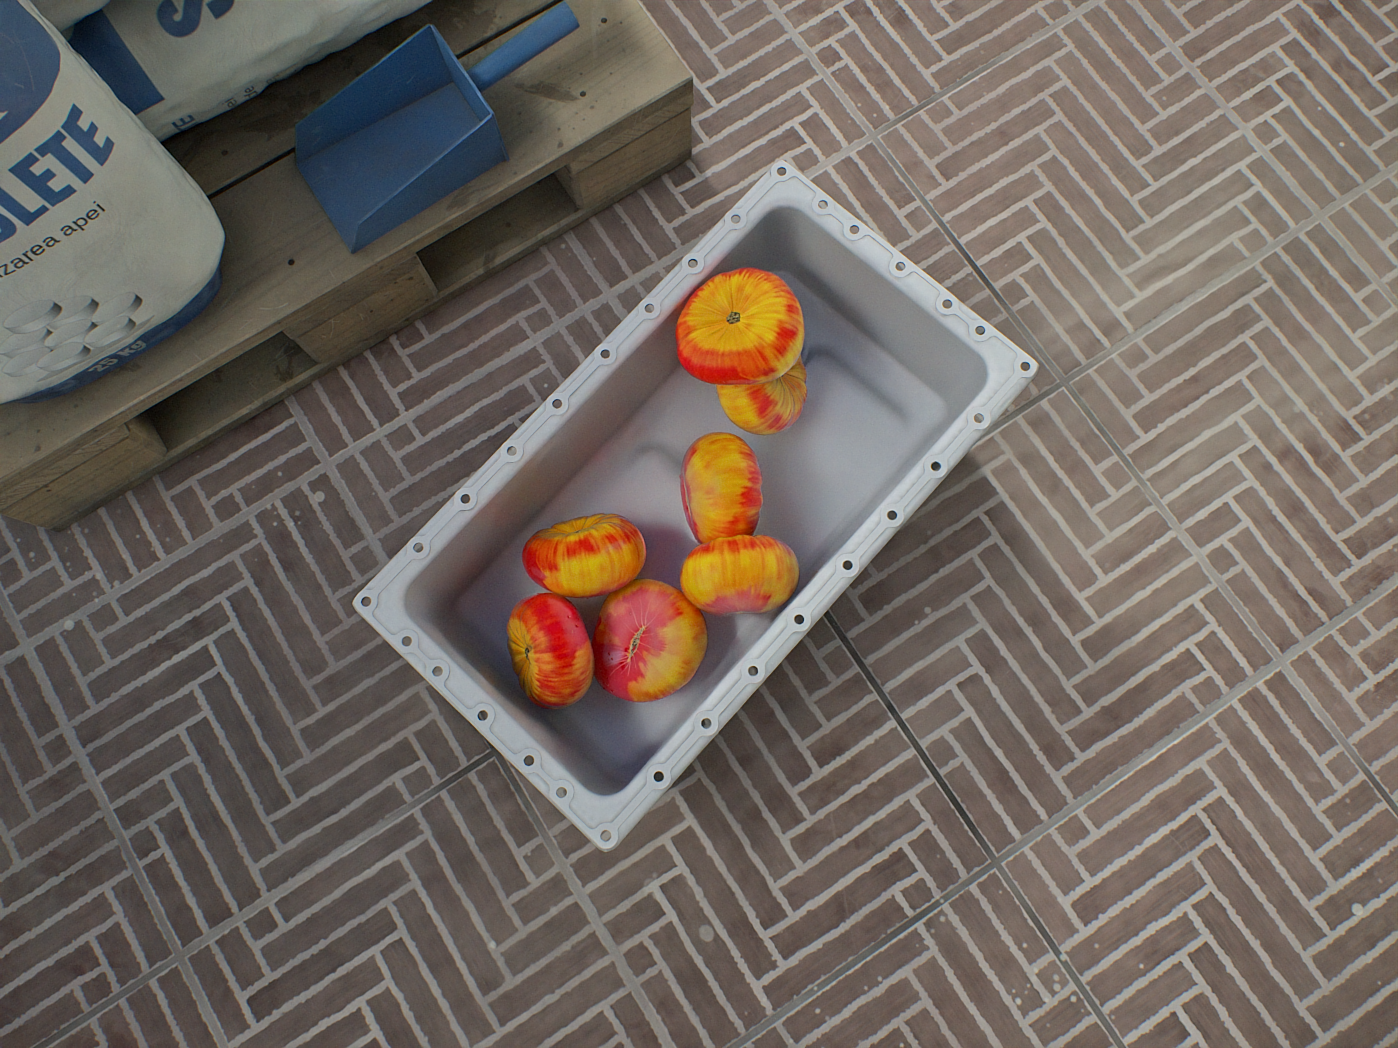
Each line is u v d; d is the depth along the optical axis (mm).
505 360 1071
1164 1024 919
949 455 870
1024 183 1105
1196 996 924
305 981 941
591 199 1067
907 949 937
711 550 895
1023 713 982
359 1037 929
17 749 992
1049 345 1064
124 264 794
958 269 1084
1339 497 1023
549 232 1082
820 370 1039
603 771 960
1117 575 1010
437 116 970
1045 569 1012
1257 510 1021
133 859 967
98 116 698
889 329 989
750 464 919
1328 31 1139
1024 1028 921
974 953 935
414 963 942
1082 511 1024
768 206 926
